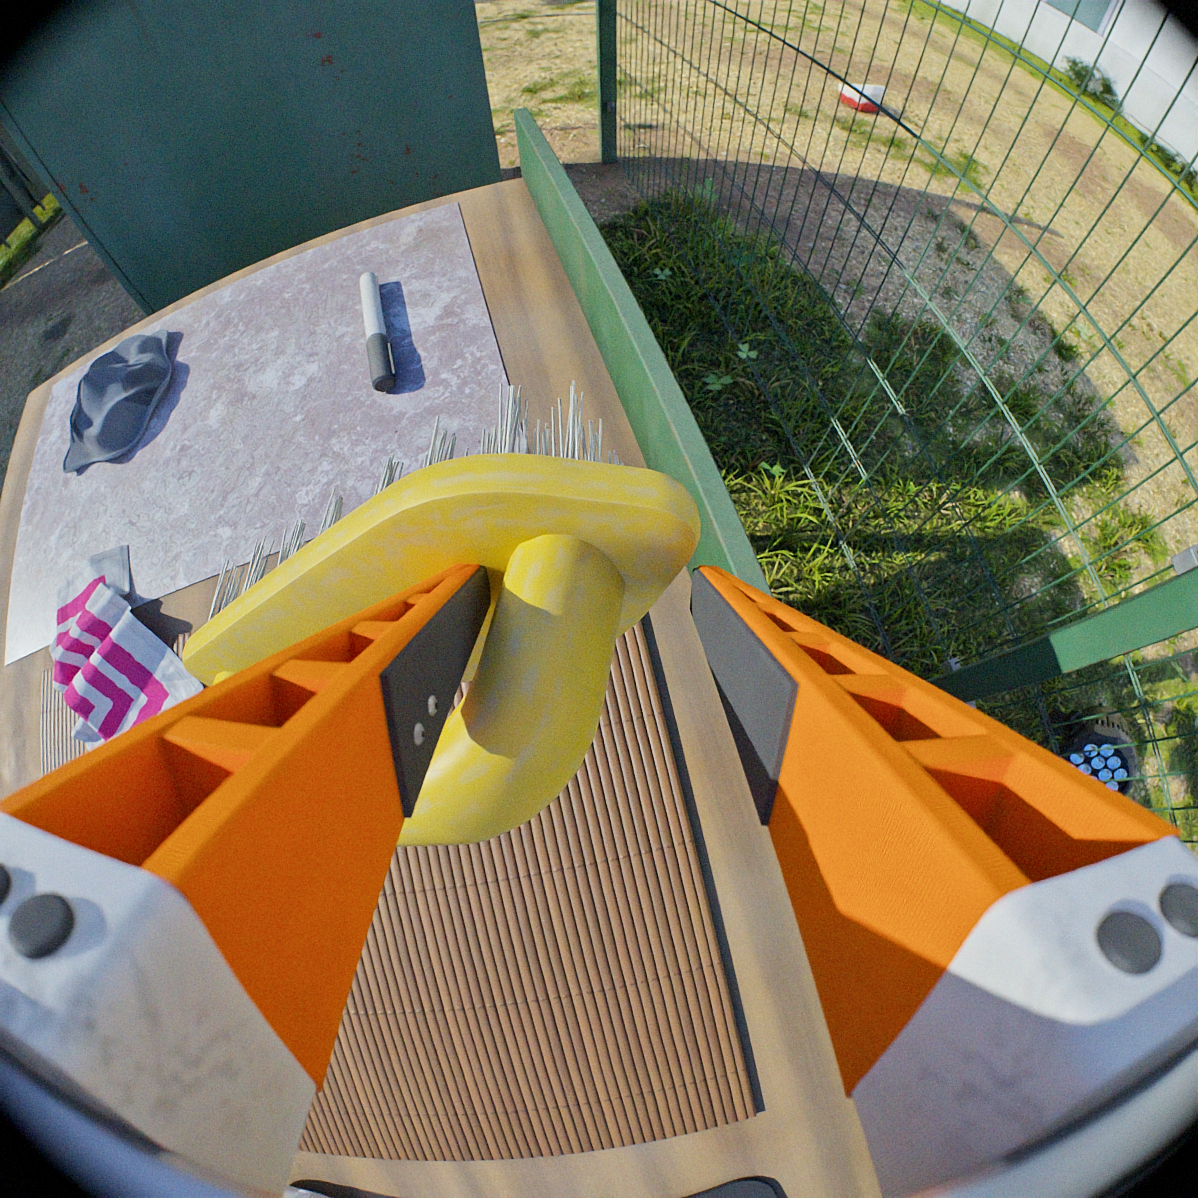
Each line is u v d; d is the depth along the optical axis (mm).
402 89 543
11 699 299
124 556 337
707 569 106
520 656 86
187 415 381
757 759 63
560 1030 242
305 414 374
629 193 1754
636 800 285
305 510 347
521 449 359
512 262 424
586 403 372
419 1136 214
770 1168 208
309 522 344
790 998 249
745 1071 231
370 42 460
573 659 91
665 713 304
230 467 361
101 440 350
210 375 394
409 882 269
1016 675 708
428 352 389
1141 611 458
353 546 99
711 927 261
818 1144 212
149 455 369
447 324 399
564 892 269
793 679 55
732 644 77
